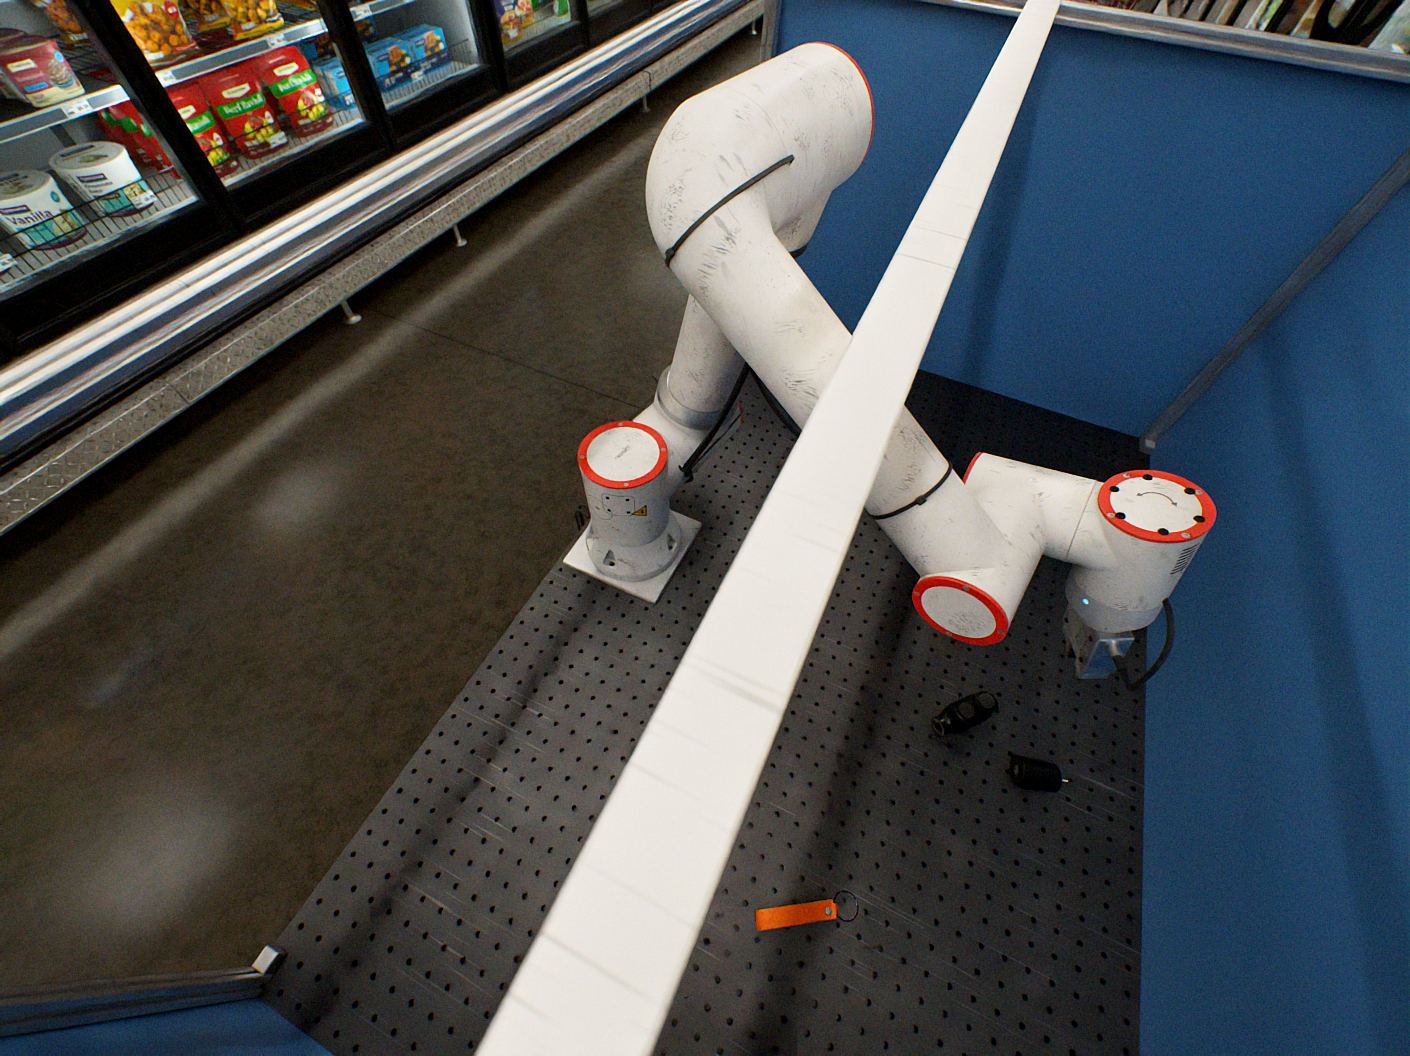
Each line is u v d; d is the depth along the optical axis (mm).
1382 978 420
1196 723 703
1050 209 912
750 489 1015
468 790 718
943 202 379
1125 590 507
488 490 1980
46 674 1561
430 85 2723
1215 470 871
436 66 2844
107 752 1454
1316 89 705
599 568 887
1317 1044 444
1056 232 932
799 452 245
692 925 148
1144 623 540
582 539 926
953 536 465
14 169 2074
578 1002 139
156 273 1932
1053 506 512
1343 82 692
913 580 919
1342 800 498
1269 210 803
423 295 2609
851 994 617
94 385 295
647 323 2551
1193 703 722
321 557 1803
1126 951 648
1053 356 1080
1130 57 752
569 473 2037
